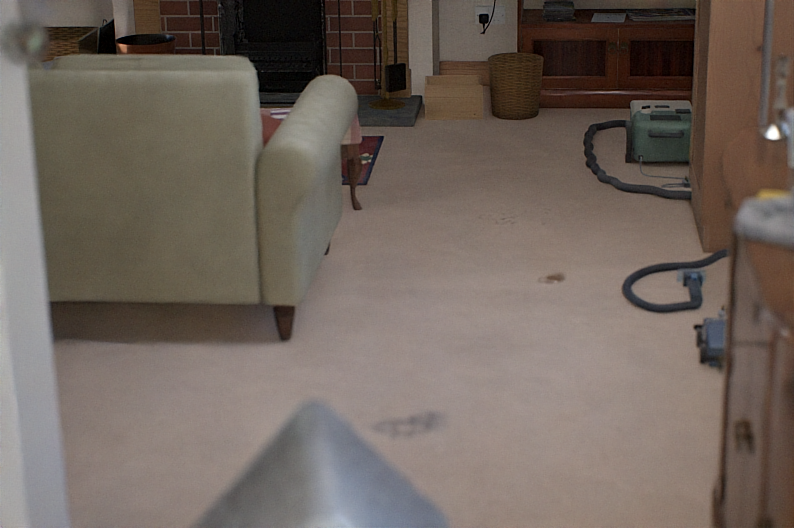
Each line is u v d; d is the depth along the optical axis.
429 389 4.336
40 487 2.912
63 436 4.098
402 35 7.334
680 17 7.271
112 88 4.444
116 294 4.651
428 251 5.442
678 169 6.344
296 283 4.588
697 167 5.597
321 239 4.945
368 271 5.260
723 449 3.357
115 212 4.560
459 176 6.310
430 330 4.749
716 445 3.974
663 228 5.631
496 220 5.757
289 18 7.707
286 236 4.541
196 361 4.556
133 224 4.568
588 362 4.493
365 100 7.379
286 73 7.771
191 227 4.553
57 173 4.535
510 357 4.539
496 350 4.590
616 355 4.538
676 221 5.705
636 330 4.716
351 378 4.418
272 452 2.166
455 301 4.977
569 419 4.136
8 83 2.714
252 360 4.555
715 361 4.402
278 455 2.137
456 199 6.014
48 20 7.943
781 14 5.080
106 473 3.893
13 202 2.747
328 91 5.060
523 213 5.831
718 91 5.180
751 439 2.897
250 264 4.576
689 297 4.970
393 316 4.864
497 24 7.726
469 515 3.654
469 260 5.345
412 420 4.146
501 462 3.908
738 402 3.115
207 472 3.887
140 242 4.585
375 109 7.209
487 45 7.765
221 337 4.728
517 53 7.276
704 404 4.208
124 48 7.209
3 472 2.815
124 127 4.466
